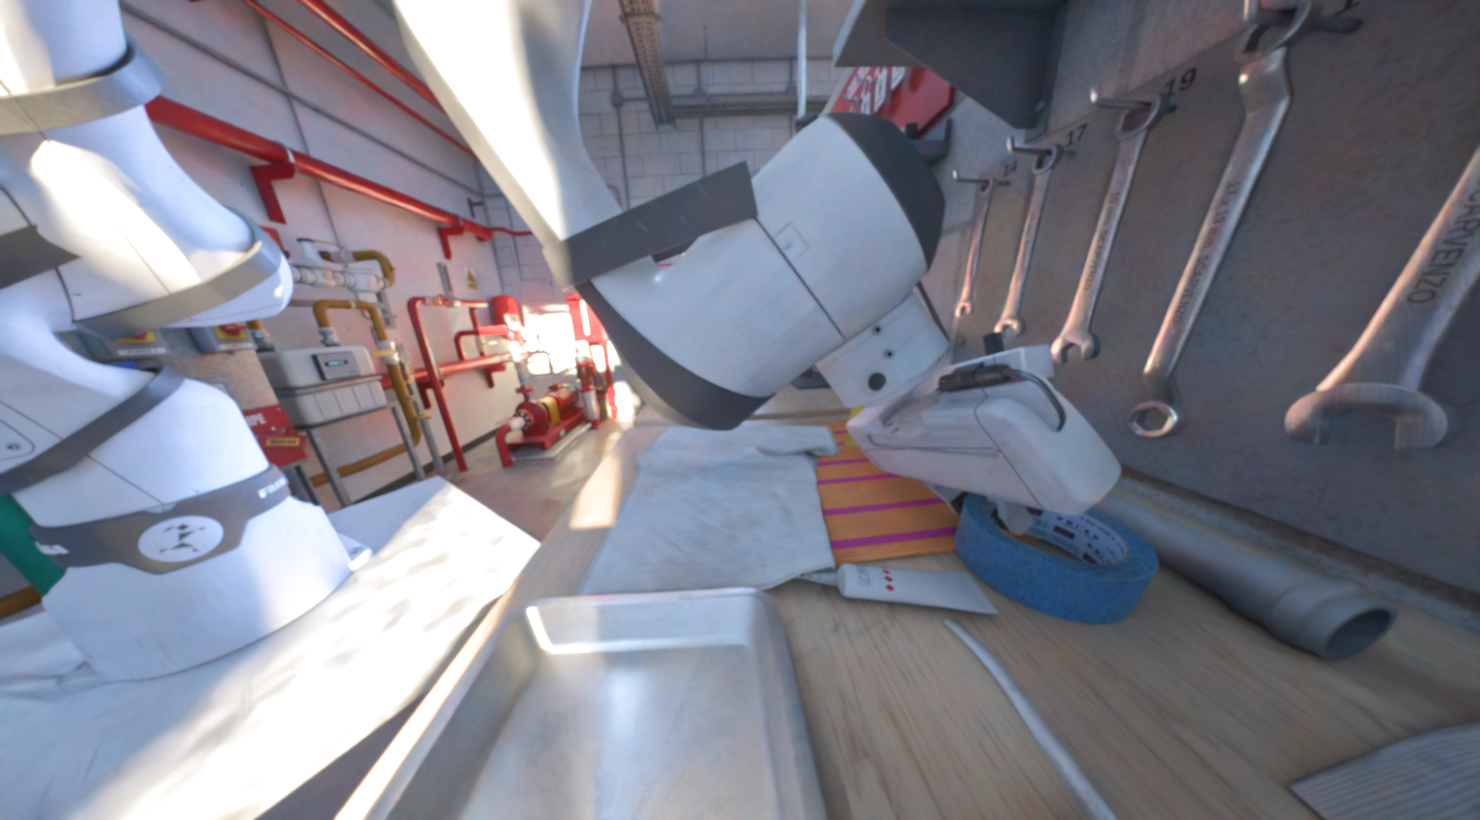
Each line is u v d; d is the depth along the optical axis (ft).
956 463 0.725
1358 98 0.575
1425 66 0.512
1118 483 1.058
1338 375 0.557
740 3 8.044
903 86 2.002
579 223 0.494
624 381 11.802
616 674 0.558
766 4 8.102
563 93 0.504
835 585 0.739
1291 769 0.382
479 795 0.405
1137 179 0.922
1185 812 0.357
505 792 0.408
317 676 0.773
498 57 0.401
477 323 9.783
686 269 0.508
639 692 0.528
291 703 0.712
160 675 0.771
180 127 4.053
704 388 0.536
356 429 6.639
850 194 0.388
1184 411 0.860
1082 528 0.739
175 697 0.725
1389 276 0.561
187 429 0.782
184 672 0.784
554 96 0.485
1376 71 0.555
